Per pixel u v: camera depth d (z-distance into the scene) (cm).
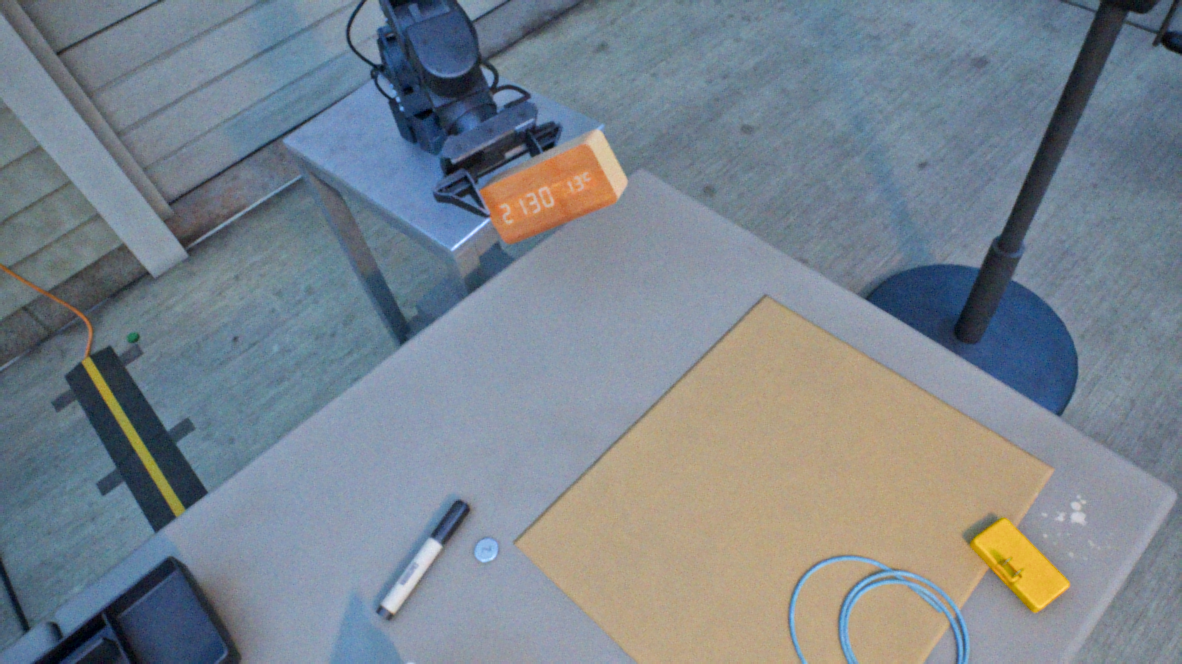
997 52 232.3
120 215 197.7
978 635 67.0
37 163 180.4
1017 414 79.3
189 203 232.8
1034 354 160.4
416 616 73.8
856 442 79.5
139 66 205.4
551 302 95.6
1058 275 179.6
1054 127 117.9
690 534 75.7
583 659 69.7
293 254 213.6
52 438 184.6
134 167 213.8
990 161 204.6
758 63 241.9
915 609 68.9
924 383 82.8
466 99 80.6
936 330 165.5
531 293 96.9
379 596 75.5
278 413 181.4
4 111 169.8
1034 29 237.3
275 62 231.4
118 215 197.4
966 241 189.0
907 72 231.1
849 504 75.6
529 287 97.5
